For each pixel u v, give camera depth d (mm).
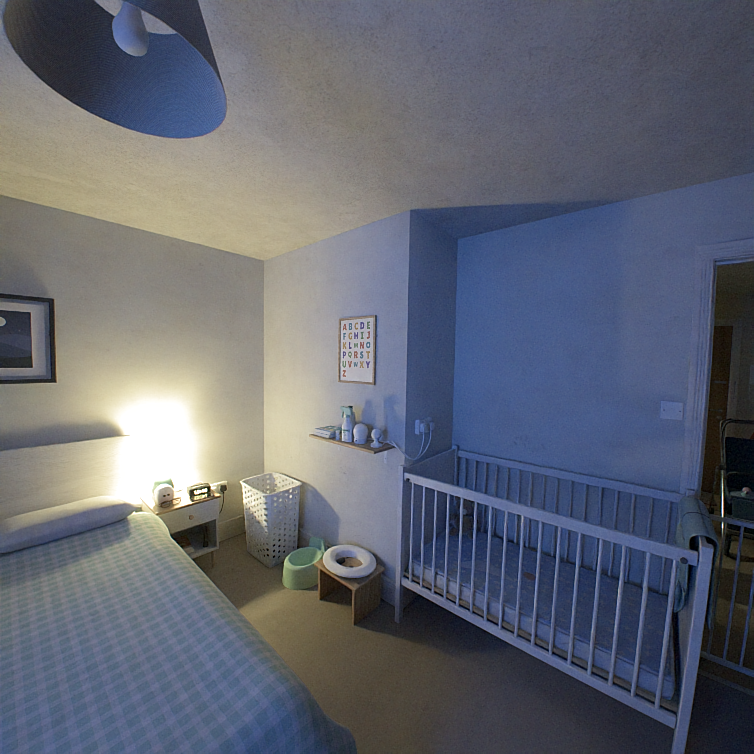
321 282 2344
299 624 1815
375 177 1513
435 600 1680
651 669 1140
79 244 1907
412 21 790
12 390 1725
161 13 475
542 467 1906
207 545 2290
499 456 2126
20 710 787
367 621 1850
